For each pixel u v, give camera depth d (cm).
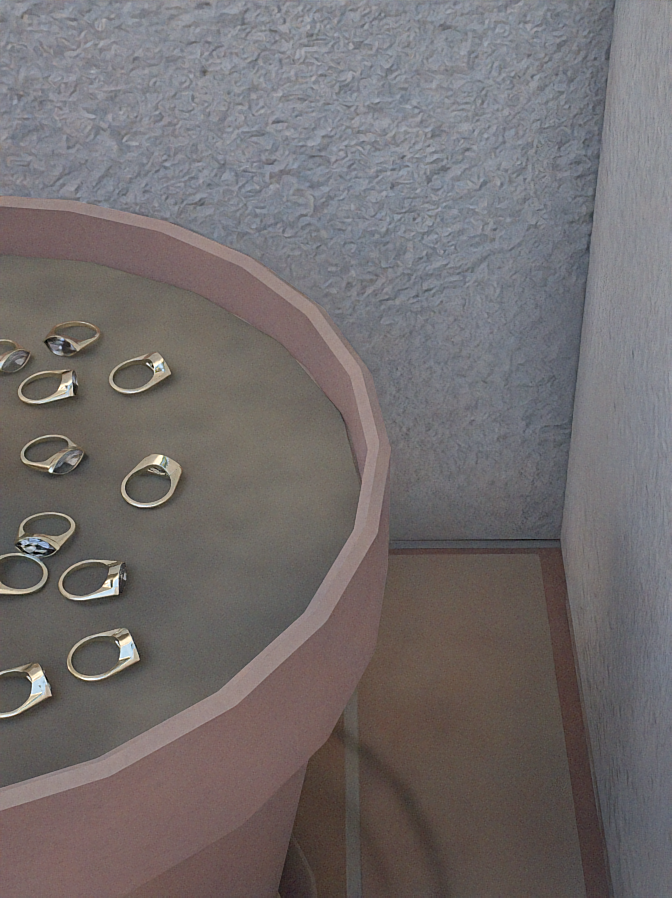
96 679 58.4
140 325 73.9
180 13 85.4
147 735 53.6
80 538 64.0
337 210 92.2
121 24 85.7
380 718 95.8
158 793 54.7
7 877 53.6
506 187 91.4
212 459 67.4
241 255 73.2
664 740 73.7
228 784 56.7
